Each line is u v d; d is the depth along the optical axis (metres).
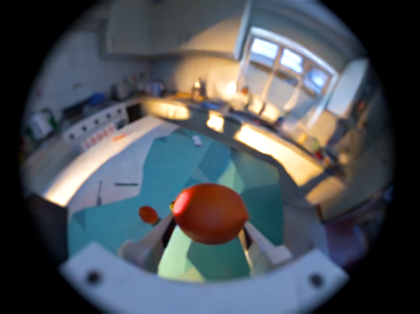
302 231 0.756
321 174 0.570
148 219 0.208
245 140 0.757
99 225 0.154
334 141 0.658
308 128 0.827
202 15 0.308
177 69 1.000
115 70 0.597
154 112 0.928
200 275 0.146
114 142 0.456
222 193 0.060
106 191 0.251
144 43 0.527
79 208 0.144
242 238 0.057
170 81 1.150
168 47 0.591
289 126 0.722
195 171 0.444
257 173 0.509
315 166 0.572
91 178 0.253
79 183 0.204
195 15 0.313
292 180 0.781
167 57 0.876
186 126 0.896
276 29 0.323
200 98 0.925
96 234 0.127
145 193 0.310
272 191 0.428
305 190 0.771
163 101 0.769
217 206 0.051
